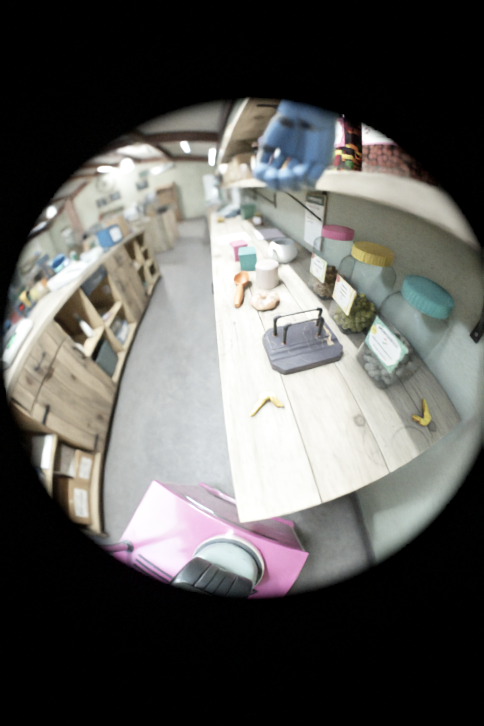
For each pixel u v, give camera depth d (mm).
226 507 568
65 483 617
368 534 566
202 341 1743
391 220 337
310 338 402
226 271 730
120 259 1646
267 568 283
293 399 333
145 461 1024
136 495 865
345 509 755
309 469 249
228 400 344
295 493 228
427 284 211
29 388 534
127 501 829
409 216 279
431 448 322
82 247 4922
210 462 1020
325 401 323
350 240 402
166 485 479
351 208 460
